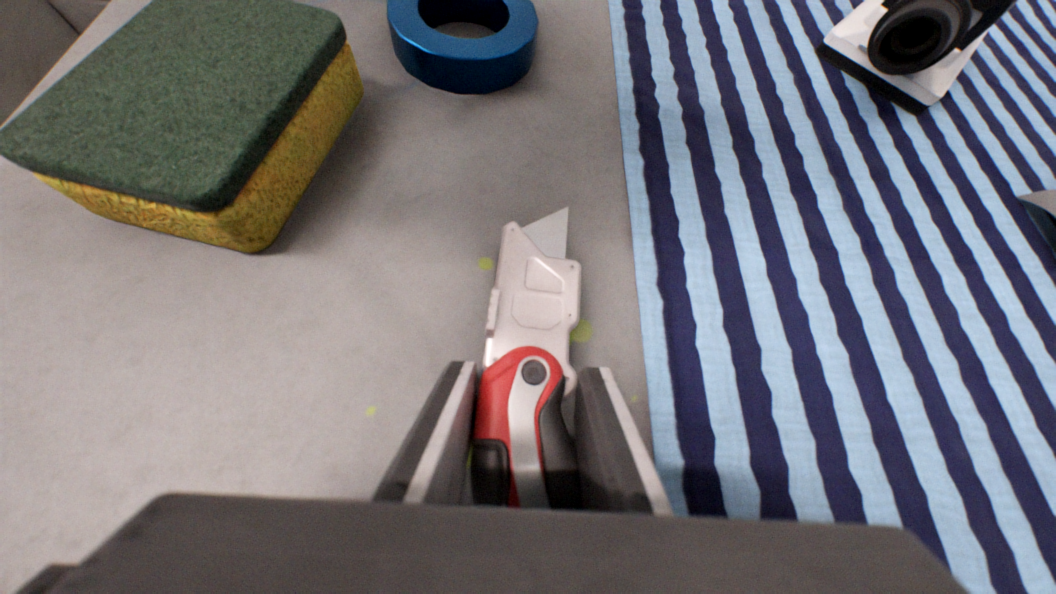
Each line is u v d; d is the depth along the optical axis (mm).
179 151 106
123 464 101
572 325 119
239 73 121
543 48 197
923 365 142
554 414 100
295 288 127
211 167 105
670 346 133
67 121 106
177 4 131
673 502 112
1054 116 229
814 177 179
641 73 197
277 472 104
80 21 1053
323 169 148
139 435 104
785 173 178
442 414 79
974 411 137
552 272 126
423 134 162
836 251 161
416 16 167
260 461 105
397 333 124
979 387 142
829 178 179
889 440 129
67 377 107
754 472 118
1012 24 275
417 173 153
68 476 98
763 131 189
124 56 118
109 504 97
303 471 105
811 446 124
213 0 134
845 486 120
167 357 113
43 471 98
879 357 142
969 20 165
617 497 60
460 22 197
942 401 137
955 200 185
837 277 156
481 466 92
